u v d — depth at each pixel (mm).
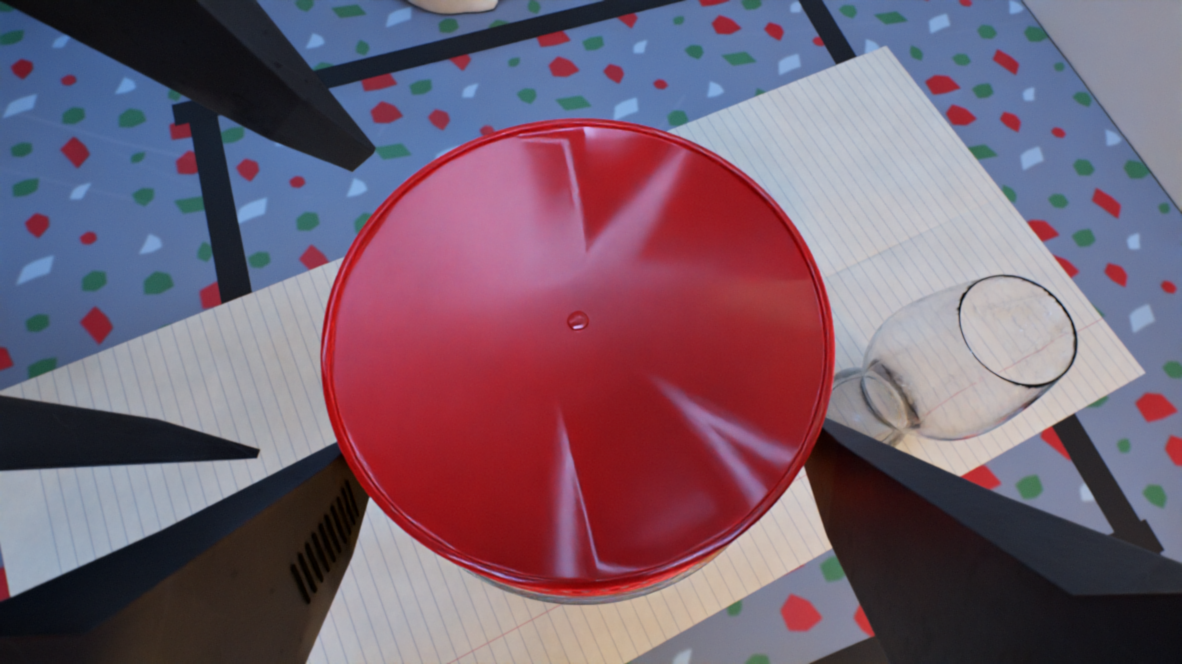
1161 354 400
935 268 413
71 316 377
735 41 470
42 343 371
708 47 467
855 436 100
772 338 102
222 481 349
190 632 71
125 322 377
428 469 94
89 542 336
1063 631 59
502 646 328
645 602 338
